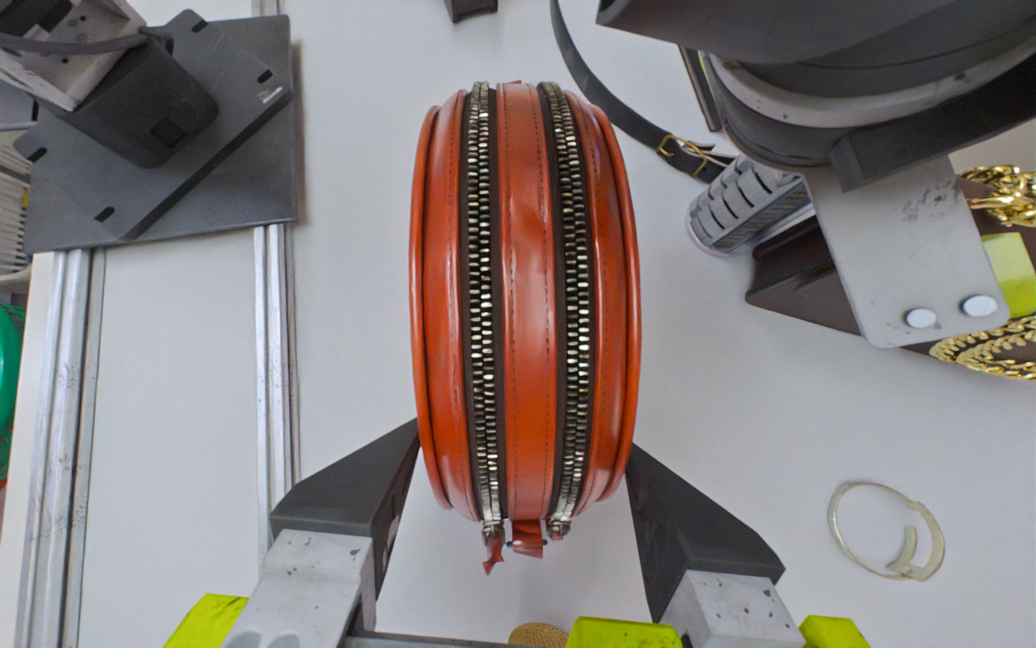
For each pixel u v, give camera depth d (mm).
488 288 105
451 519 276
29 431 282
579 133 125
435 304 111
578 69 344
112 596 259
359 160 335
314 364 296
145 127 266
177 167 290
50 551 246
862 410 303
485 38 368
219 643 82
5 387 624
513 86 145
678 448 292
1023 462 298
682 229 331
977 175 192
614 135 138
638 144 348
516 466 120
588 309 107
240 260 312
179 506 272
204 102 287
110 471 275
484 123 120
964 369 313
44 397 265
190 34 316
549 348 107
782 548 279
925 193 98
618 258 114
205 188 296
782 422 299
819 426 299
